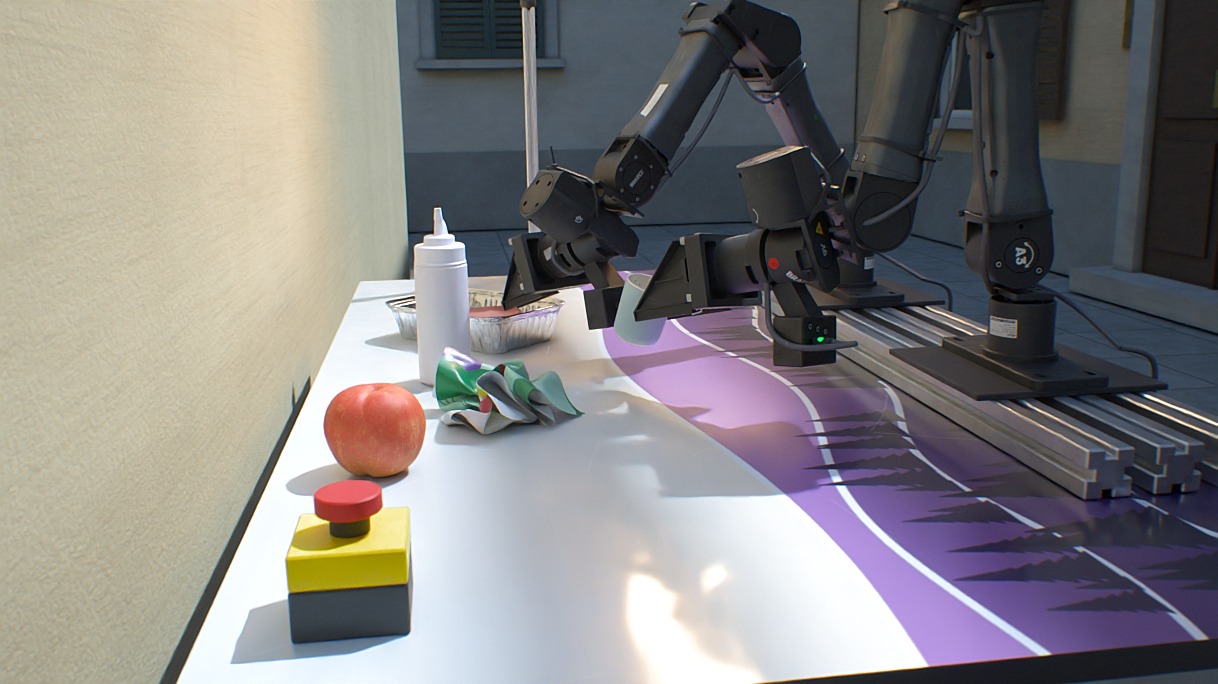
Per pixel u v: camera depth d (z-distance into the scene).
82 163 0.764
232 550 1.195
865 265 1.419
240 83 1.360
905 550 0.719
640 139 1.207
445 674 0.571
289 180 1.734
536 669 0.574
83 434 0.742
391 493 0.843
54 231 0.705
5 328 0.622
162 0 1.001
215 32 1.225
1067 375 0.951
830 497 0.819
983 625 0.615
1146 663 0.592
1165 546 0.719
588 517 0.787
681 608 0.641
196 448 1.054
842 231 0.984
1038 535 0.741
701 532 0.755
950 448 0.930
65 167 0.730
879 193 0.967
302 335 1.802
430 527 0.772
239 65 1.358
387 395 0.863
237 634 0.618
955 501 0.806
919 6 0.926
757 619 0.626
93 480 0.758
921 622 0.619
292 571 0.596
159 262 0.952
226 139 1.260
